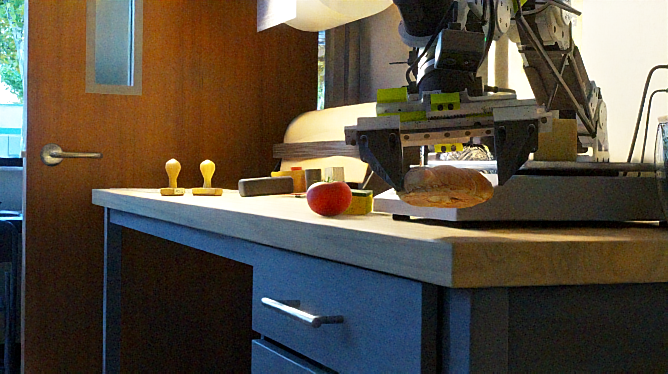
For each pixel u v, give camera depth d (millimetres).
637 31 1858
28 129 2849
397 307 1024
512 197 1117
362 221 1227
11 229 3885
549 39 1351
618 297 1033
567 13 1351
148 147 3014
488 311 925
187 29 3063
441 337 997
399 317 1020
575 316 1015
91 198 2937
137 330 3011
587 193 1147
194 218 1721
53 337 2895
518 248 912
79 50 2911
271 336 1388
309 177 2149
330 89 3222
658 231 1111
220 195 2219
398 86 2784
